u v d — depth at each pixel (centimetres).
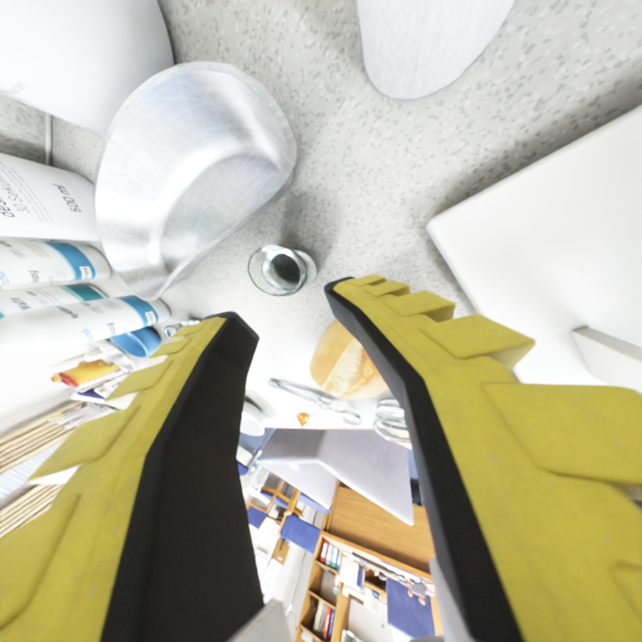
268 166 12.3
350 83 9.3
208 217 15.9
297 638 226.4
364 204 11.8
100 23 8.4
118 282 26.6
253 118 9.7
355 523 175.5
